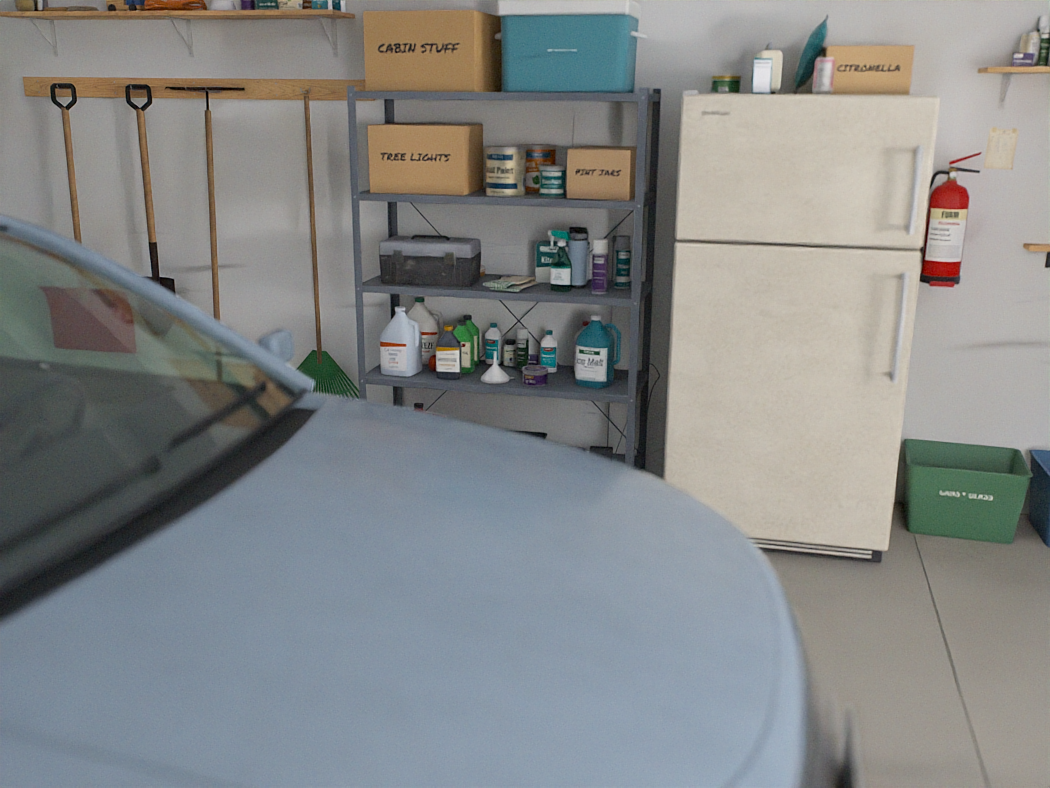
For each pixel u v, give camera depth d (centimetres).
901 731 289.8
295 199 480.6
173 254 502.9
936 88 406.3
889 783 267.9
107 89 485.3
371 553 186.3
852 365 365.5
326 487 209.2
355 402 275.0
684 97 354.5
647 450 474.0
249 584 170.7
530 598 182.1
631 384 419.8
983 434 437.6
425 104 454.5
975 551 405.0
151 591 165.3
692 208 363.6
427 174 420.6
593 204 404.0
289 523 192.0
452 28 400.5
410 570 183.2
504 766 141.5
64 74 490.5
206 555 177.2
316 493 205.8
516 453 250.1
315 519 195.1
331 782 133.9
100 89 486.1
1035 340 422.9
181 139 485.7
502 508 215.0
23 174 510.0
